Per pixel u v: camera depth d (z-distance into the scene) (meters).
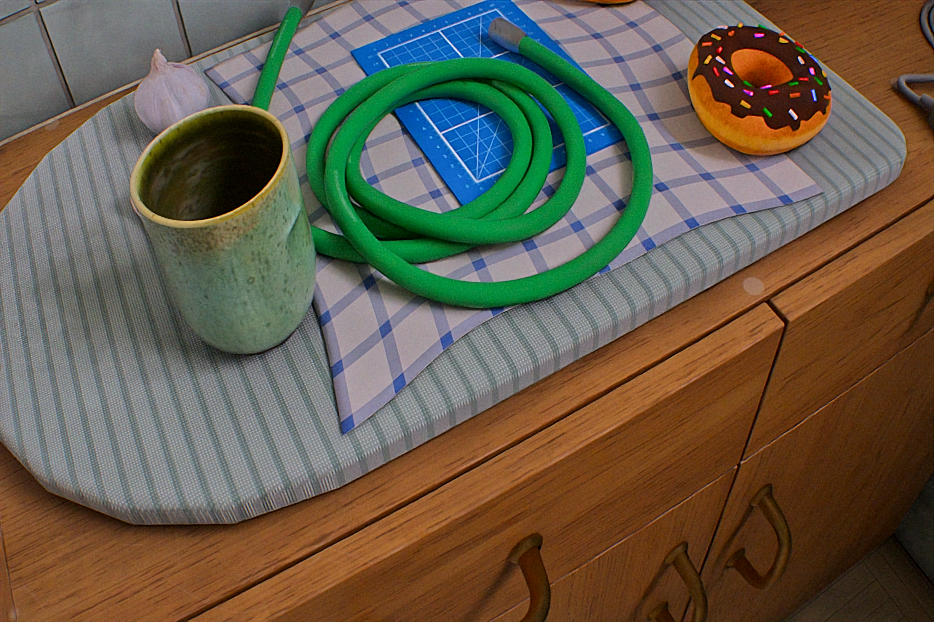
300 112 0.567
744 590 0.829
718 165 0.512
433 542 0.417
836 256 0.503
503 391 0.435
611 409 0.446
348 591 0.405
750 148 0.499
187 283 0.393
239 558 0.403
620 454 0.464
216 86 0.597
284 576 0.398
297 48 0.616
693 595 0.608
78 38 0.614
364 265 0.477
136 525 0.416
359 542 0.408
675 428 0.481
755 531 0.709
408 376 0.429
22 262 0.500
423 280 0.446
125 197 0.529
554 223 0.480
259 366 0.440
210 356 0.446
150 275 0.485
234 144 0.427
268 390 0.430
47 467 0.408
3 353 0.455
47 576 0.399
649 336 0.471
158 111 0.535
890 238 0.509
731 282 0.492
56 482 0.406
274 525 0.413
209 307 0.401
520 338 0.441
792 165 0.509
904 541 1.160
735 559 0.715
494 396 0.433
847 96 0.552
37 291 0.483
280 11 0.691
